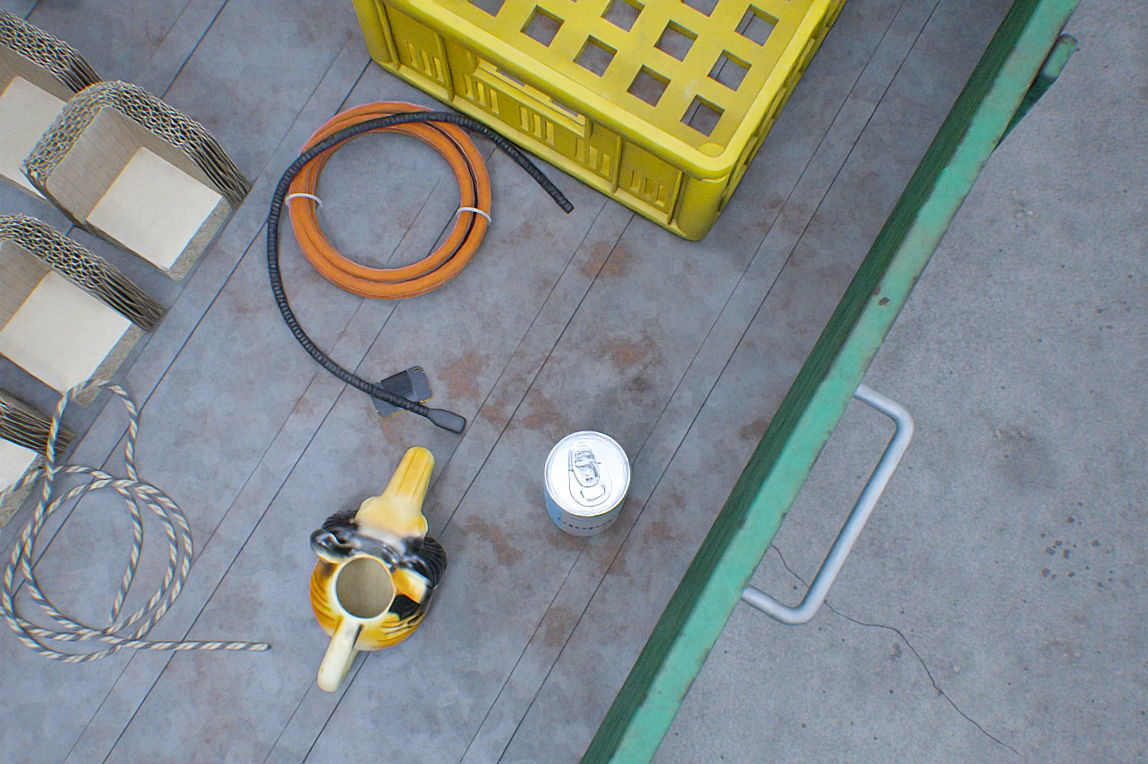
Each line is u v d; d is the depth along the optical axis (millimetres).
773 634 1584
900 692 1574
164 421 1055
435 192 1088
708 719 1566
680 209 1029
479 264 1081
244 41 1112
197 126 979
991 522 1610
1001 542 1606
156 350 1062
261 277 1077
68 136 977
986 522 1610
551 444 1055
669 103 1094
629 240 1086
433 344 1069
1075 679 1579
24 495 1038
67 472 1044
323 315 1072
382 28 1027
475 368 1066
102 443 1049
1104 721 1572
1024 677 1579
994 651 1584
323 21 1116
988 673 1579
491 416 1056
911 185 1028
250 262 1079
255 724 1016
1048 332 1652
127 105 981
